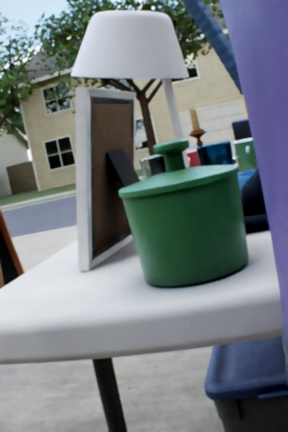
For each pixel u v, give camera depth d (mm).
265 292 377
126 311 406
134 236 454
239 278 419
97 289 486
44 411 1750
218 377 1185
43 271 631
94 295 467
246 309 378
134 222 443
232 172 429
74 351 418
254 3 146
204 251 420
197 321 389
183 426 1471
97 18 750
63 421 1649
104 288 485
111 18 732
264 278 402
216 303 385
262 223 576
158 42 740
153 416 1576
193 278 424
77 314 420
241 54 175
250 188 643
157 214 420
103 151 593
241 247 440
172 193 411
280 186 167
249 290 384
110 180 621
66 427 1601
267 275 408
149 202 420
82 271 583
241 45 171
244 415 1135
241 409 1131
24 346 428
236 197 437
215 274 424
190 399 1641
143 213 428
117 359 2137
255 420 1137
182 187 407
